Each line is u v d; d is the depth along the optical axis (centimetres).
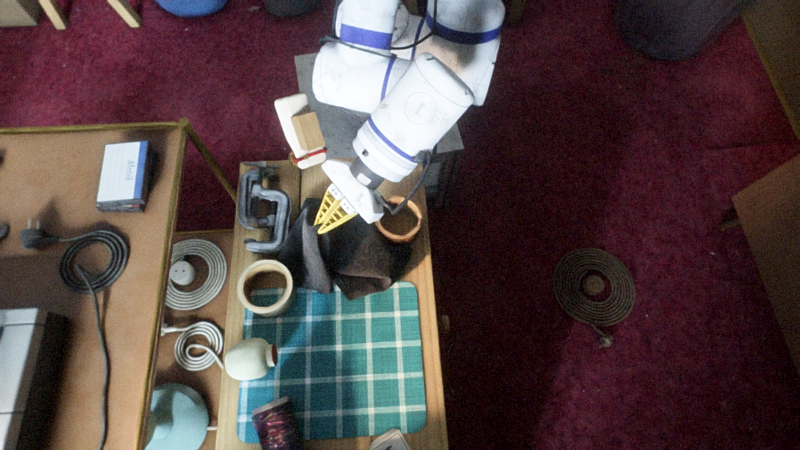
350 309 83.0
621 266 144.3
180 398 105.5
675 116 167.6
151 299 68.4
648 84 173.2
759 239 128.4
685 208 153.2
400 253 84.4
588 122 166.0
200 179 154.7
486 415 127.4
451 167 127.2
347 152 116.8
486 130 164.1
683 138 164.0
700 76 175.0
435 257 145.2
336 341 80.8
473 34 89.0
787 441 126.0
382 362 79.5
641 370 132.7
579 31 183.0
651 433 126.3
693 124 166.4
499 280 142.6
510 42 180.2
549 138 163.1
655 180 157.1
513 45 179.6
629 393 130.2
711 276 144.1
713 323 138.3
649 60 177.7
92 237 71.6
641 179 157.2
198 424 103.8
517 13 180.0
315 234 75.3
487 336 135.8
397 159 65.1
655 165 159.5
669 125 166.1
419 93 61.2
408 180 93.7
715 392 130.7
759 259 128.7
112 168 73.3
